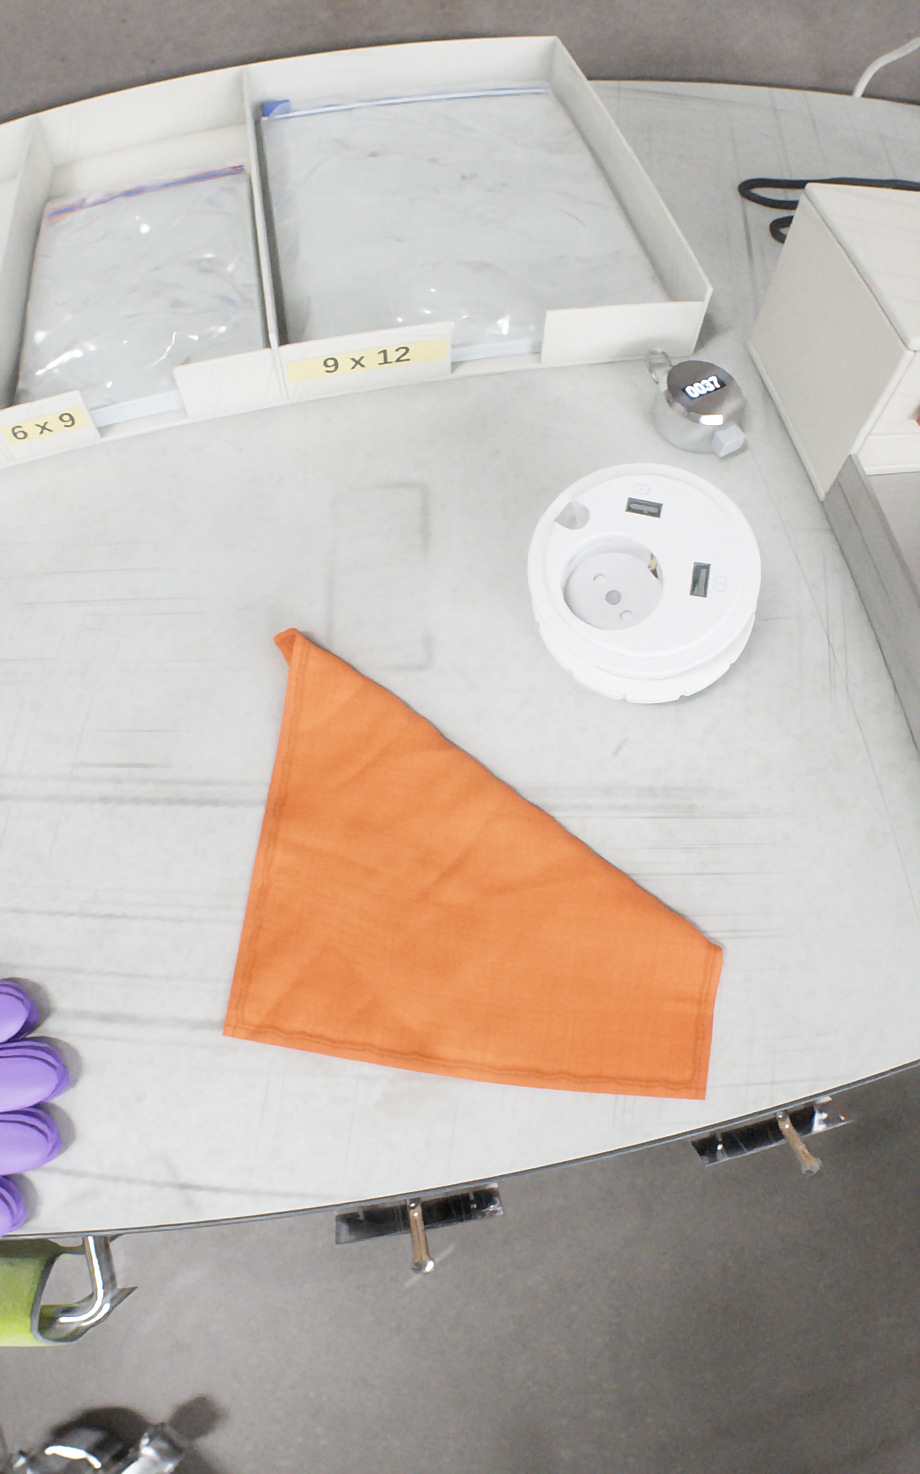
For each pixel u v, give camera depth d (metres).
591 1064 0.374
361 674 0.434
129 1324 1.090
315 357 0.458
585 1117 0.368
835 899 0.399
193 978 0.386
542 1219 1.155
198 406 0.473
